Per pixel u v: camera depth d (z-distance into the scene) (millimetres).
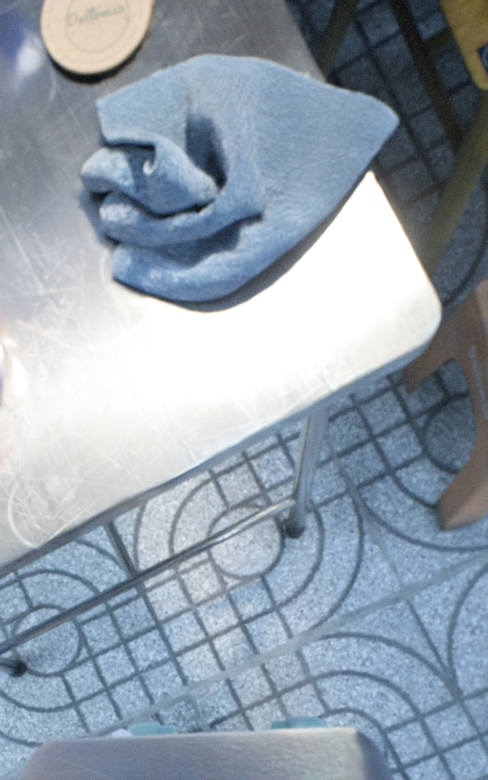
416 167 1332
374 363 610
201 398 633
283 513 1346
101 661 1393
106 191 654
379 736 1303
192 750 65
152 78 646
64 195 661
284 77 627
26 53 671
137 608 1386
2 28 676
